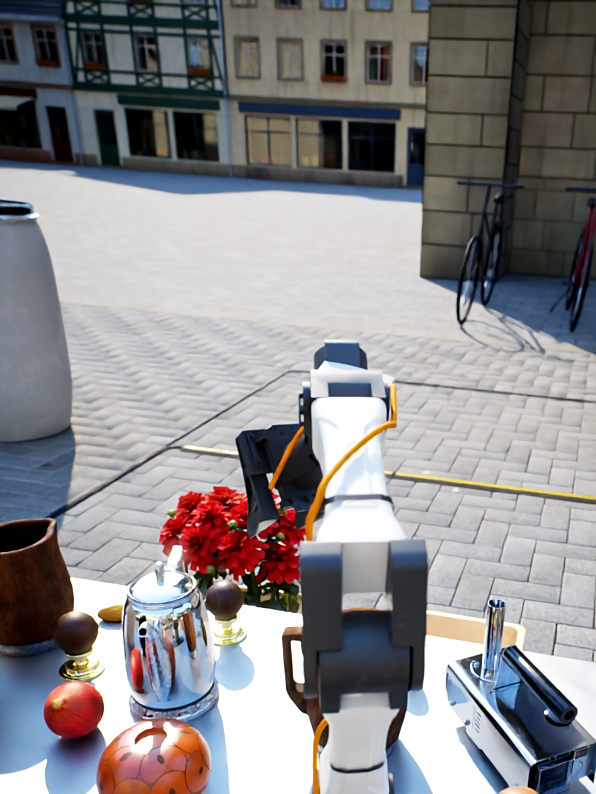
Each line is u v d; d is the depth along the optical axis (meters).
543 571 2.550
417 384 4.632
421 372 4.901
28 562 1.087
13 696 1.060
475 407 4.252
